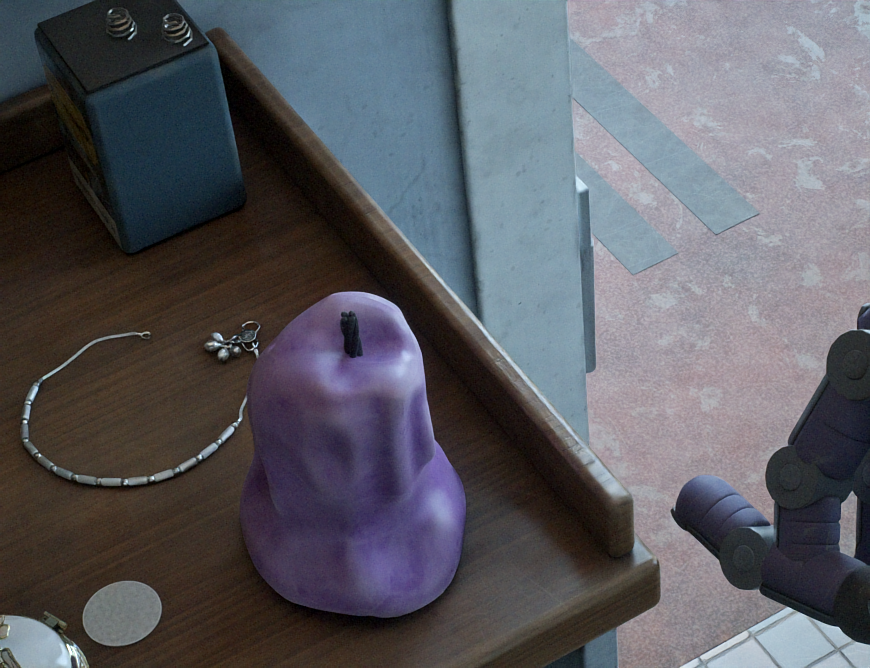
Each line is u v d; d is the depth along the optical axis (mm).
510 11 1157
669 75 2522
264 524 829
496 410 887
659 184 2389
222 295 965
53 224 1010
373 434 772
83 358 945
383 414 768
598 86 2518
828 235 2307
